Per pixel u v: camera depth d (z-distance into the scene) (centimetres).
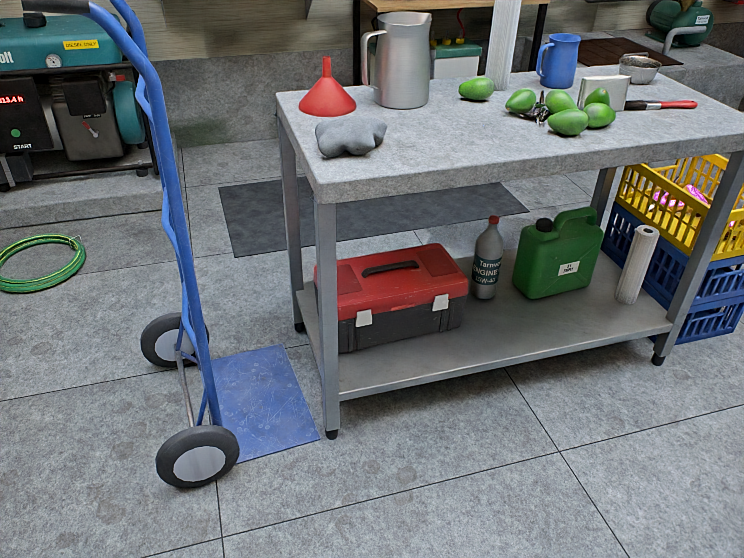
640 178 193.0
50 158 279.6
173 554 138.2
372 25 295.7
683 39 315.2
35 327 200.0
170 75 292.4
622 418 172.9
